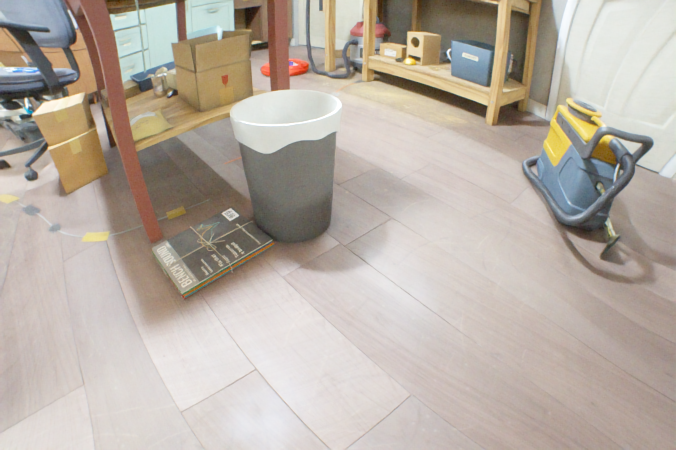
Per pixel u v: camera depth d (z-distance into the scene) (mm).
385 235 976
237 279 837
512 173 1284
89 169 1204
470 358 661
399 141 1468
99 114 2068
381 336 715
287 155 766
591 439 476
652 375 567
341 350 687
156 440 485
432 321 743
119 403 531
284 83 987
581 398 538
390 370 649
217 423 539
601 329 673
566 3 1428
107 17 543
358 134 1517
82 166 1170
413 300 793
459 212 1067
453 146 1451
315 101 911
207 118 928
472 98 1708
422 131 1566
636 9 1265
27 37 1094
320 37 3270
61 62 1976
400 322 743
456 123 1677
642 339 636
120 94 661
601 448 465
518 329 710
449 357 667
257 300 787
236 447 503
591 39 1425
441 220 1033
